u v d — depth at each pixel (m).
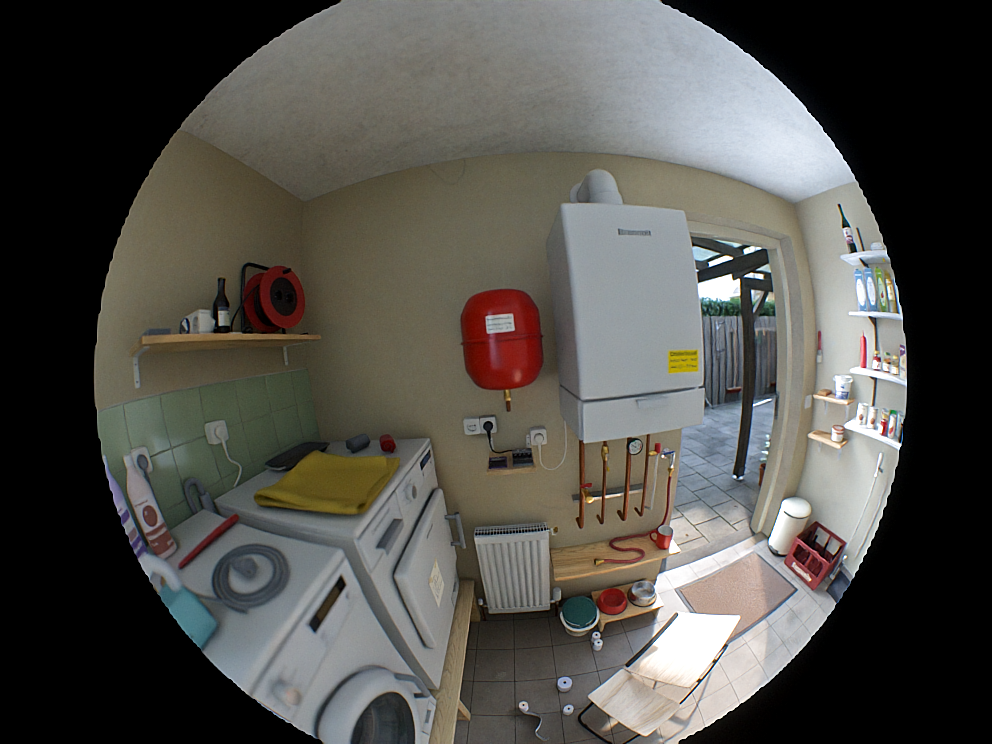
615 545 1.091
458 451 1.101
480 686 0.737
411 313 1.037
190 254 0.427
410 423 1.092
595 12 0.215
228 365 0.634
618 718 0.367
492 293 0.769
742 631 0.612
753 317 1.792
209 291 0.536
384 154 0.826
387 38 0.290
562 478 1.108
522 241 0.993
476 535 1.051
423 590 0.615
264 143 0.503
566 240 0.684
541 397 1.067
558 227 0.735
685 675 0.405
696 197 0.935
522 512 1.131
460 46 0.378
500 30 0.326
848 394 0.688
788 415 1.151
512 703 0.632
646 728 0.262
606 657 0.816
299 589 0.273
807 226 0.831
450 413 1.083
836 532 0.598
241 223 0.625
